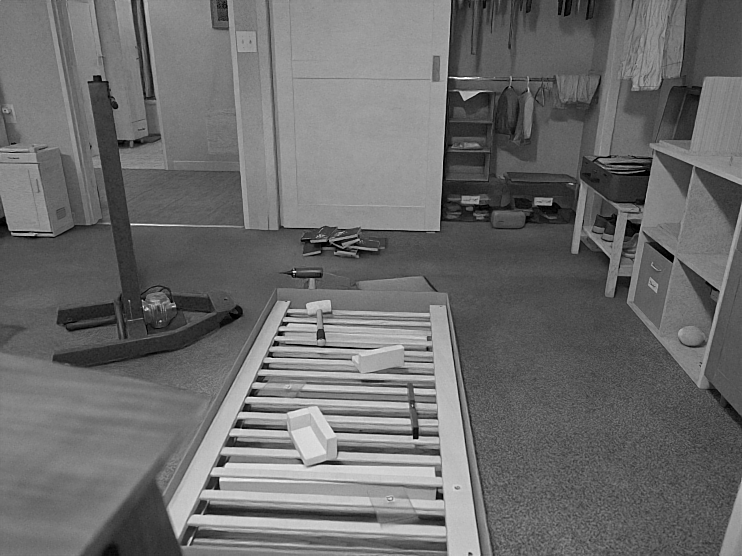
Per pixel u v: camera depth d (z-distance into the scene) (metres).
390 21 3.362
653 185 2.544
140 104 6.929
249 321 2.550
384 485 1.490
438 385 1.893
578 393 2.036
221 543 1.382
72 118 3.655
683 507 1.531
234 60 3.467
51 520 0.465
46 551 0.437
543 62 4.070
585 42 4.008
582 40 4.005
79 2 5.968
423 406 1.794
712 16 2.835
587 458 1.712
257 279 3.013
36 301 2.732
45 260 3.255
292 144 3.643
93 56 6.268
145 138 7.372
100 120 2.070
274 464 1.553
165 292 2.627
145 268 3.150
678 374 2.161
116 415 0.598
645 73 2.742
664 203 2.570
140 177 5.339
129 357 2.247
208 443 1.607
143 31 7.289
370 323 2.340
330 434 1.547
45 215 3.559
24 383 0.653
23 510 0.475
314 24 3.390
